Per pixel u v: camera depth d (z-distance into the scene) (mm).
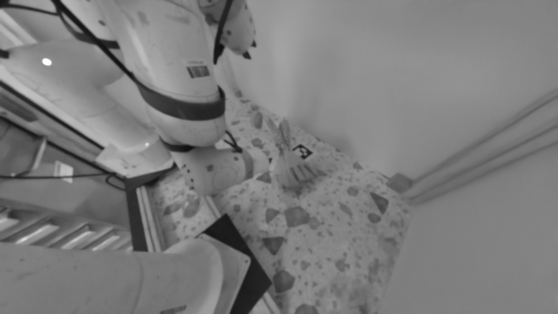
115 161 318
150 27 98
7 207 318
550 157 148
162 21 99
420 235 244
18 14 304
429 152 279
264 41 435
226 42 205
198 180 177
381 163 373
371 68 272
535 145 164
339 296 221
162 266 116
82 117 251
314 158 438
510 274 115
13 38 300
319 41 315
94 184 567
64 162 514
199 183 178
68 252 69
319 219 307
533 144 164
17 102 446
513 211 145
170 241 279
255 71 559
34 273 53
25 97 450
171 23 103
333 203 333
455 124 229
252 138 512
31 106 466
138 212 325
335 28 278
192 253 180
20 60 184
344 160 430
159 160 372
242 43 216
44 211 361
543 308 90
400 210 318
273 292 226
